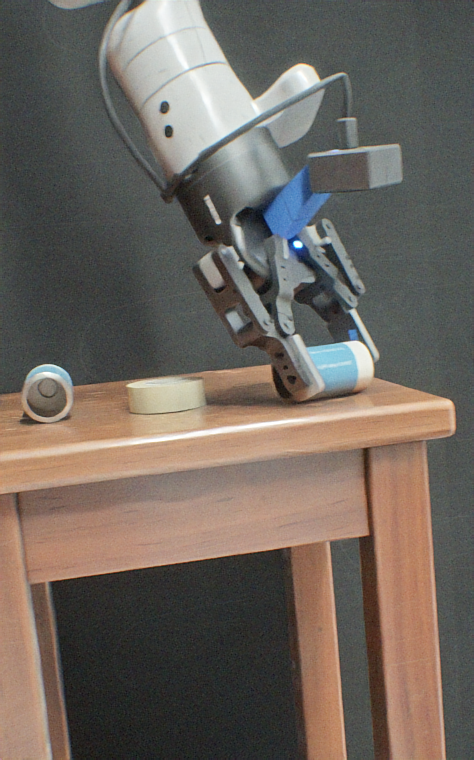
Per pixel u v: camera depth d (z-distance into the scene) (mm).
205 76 582
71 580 928
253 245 578
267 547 572
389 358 925
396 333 923
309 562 836
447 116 902
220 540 566
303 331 916
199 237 604
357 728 967
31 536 546
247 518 568
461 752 979
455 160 908
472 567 956
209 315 908
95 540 553
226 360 914
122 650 940
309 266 613
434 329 925
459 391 934
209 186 578
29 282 892
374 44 890
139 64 587
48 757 563
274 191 578
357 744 969
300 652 844
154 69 583
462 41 895
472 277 922
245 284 554
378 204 907
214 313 908
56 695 808
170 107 581
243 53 882
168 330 907
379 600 582
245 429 539
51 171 882
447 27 893
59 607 930
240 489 565
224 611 943
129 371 908
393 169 553
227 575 939
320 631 845
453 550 953
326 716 855
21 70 869
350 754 970
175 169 591
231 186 574
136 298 901
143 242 895
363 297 917
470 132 906
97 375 907
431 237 915
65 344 901
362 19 886
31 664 546
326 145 897
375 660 603
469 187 912
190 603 939
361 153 530
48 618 800
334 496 576
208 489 562
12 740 548
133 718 949
